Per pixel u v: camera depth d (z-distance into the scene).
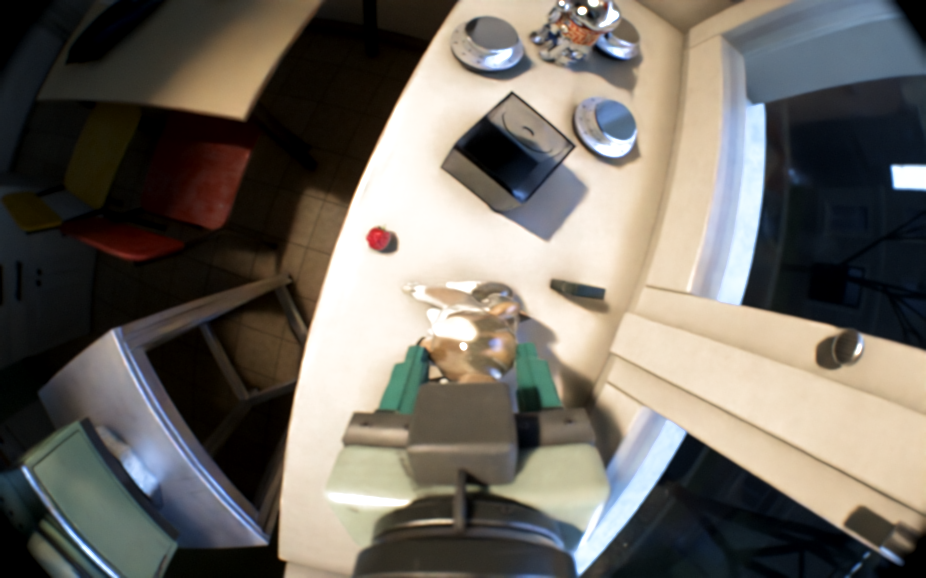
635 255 0.386
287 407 1.271
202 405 1.180
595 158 0.359
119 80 0.347
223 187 0.720
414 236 0.332
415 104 0.312
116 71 0.335
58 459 0.128
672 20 0.349
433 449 0.088
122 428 0.289
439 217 0.334
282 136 0.751
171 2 0.330
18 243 0.373
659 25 0.354
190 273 1.109
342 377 0.336
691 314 0.270
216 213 0.725
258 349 1.217
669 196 0.373
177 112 0.638
